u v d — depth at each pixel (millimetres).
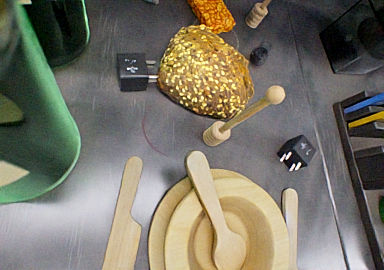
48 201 175
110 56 229
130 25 248
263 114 277
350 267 256
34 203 172
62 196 179
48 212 173
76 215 179
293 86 311
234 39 298
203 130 242
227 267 188
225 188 191
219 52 223
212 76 218
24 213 168
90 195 187
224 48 231
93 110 208
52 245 168
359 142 307
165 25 265
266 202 201
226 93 224
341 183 290
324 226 260
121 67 200
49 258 165
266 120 276
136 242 183
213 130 216
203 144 237
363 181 283
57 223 173
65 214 177
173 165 219
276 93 142
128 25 247
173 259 162
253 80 288
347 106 311
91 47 225
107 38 234
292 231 235
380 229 273
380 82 391
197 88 218
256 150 258
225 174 221
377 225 273
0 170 92
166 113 232
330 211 270
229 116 241
